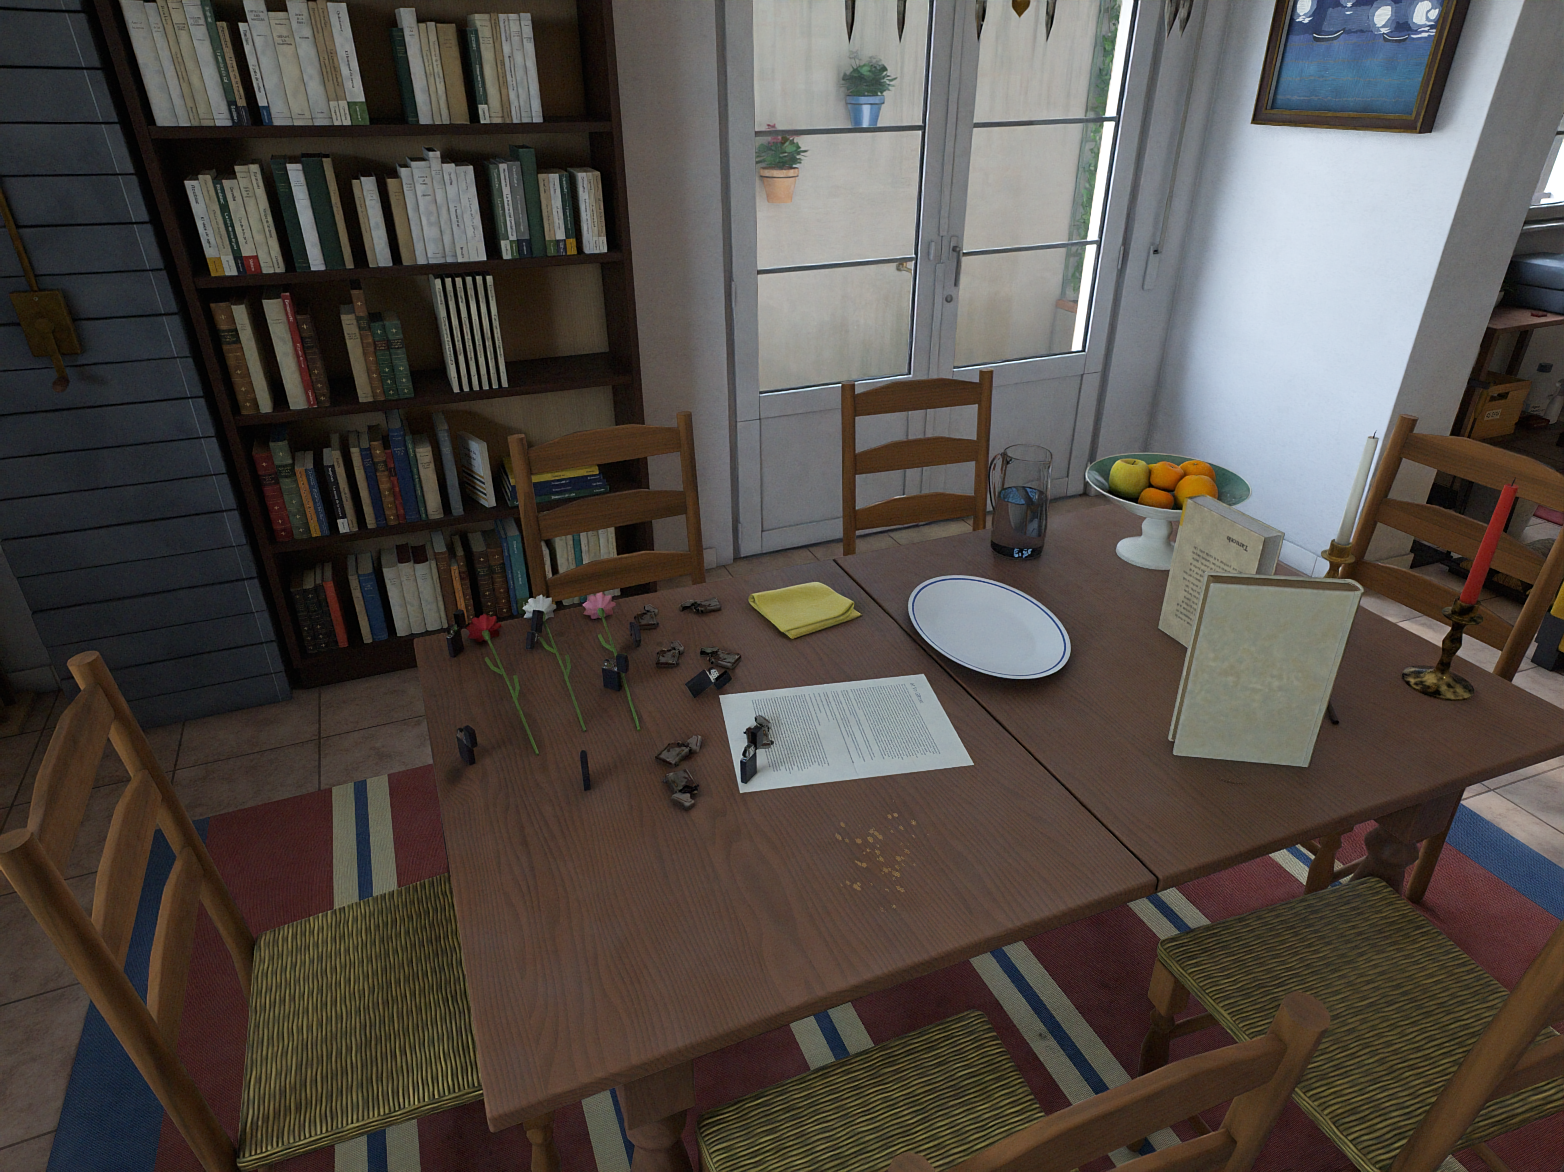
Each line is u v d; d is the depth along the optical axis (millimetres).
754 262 3202
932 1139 1237
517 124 2500
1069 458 4087
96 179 2215
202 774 2601
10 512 2428
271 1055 1348
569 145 2822
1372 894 1594
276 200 2618
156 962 1202
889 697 1559
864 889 1203
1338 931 1527
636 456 2079
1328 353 3331
